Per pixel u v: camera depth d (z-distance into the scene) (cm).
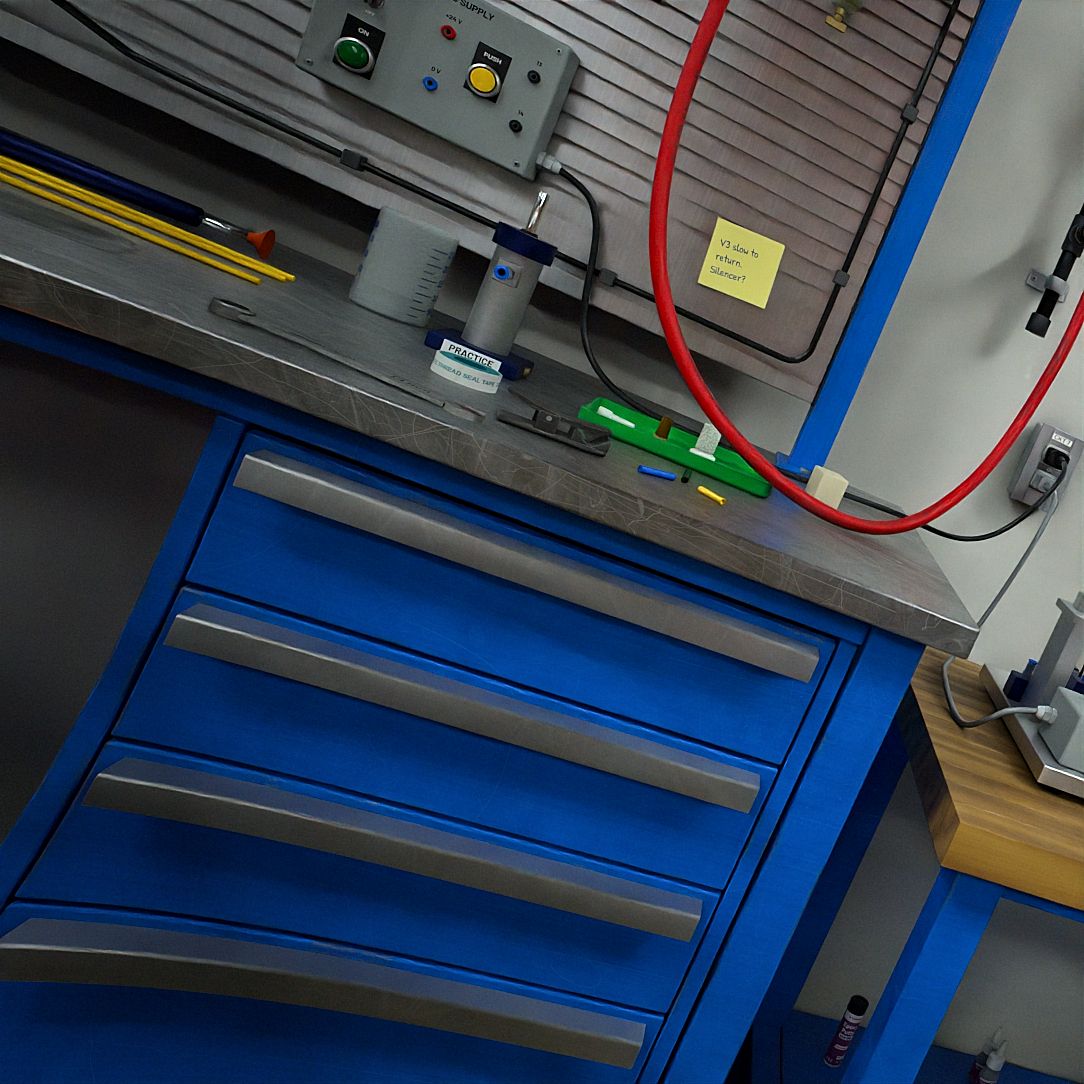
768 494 107.3
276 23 113.6
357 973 88.6
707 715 92.3
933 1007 104.7
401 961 90.7
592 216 120.8
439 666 86.3
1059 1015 181.3
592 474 84.3
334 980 87.1
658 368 143.8
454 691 84.9
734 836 95.3
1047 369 126.8
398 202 118.2
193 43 112.0
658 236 100.8
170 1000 87.3
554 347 140.3
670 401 145.0
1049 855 100.8
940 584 105.5
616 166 123.2
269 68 113.4
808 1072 148.1
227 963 85.0
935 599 97.1
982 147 147.7
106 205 99.6
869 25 125.5
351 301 110.2
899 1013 103.9
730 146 125.5
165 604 81.1
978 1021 177.7
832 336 131.9
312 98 115.4
